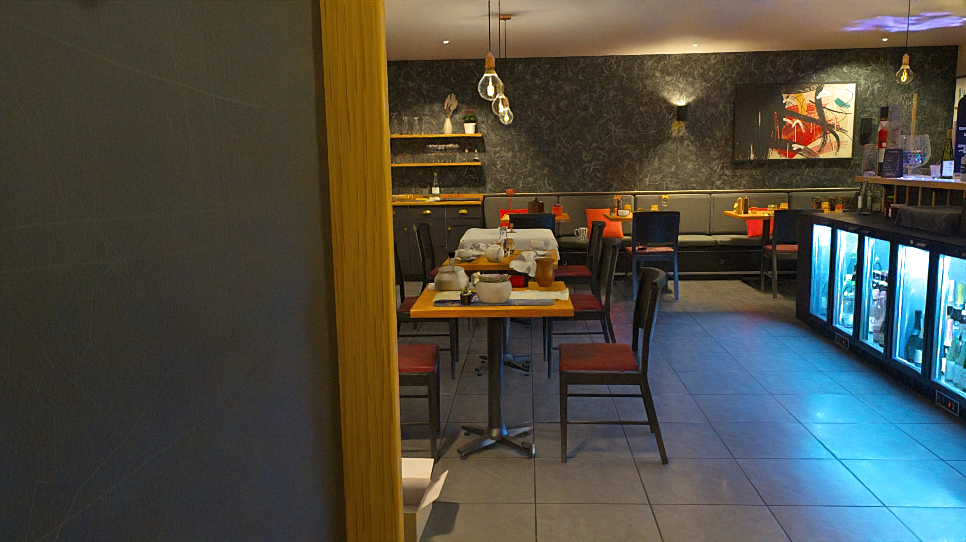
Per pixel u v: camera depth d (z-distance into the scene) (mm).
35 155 134
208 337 205
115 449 159
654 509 3024
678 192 8657
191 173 196
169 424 182
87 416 149
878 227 4846
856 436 3760
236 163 226
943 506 3021
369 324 342
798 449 3607
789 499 3095
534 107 8678
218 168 213
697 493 3159
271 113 257
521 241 5894
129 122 166
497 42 7419
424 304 3375
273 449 256
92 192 151
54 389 139
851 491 3160
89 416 150
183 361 190
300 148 290
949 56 8380
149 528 173
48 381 137
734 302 7118
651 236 7228
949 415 4038
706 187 8722
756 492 3161
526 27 6578
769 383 4630
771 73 8496
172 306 184
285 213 271
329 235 330
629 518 2953
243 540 229
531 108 8682
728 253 8309
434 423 3477
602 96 8623
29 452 132
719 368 4966
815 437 3756
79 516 146
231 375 220
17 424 129
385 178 332
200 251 200
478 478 3339
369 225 335
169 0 185
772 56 8468
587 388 4589
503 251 4663
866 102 8495
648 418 3829
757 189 8643
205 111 205
